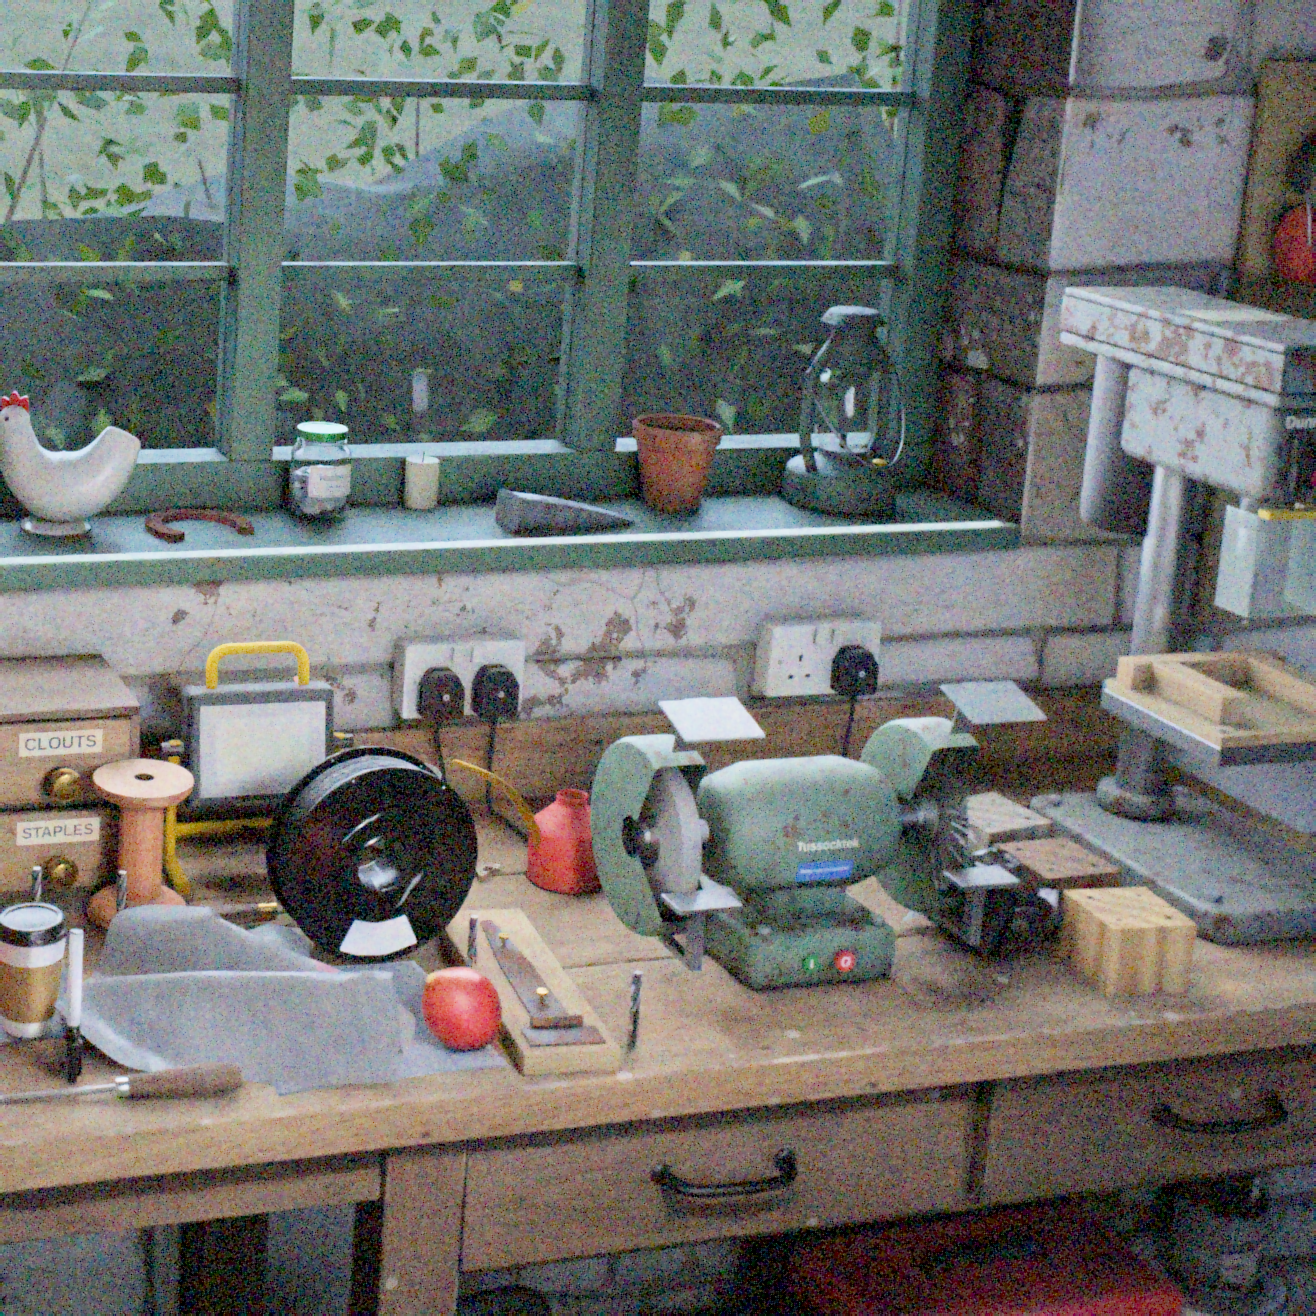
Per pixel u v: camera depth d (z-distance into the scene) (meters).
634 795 2.290
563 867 2.486
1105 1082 2.312
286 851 2.283
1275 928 2.444
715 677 2.831
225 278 2.801
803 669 2.817
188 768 2.471
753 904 2.337
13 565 2.545
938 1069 2.202
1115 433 2.656
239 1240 2.675
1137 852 2.582
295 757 2.493
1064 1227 2.811
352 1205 2.829
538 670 2.765
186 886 2.445
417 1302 2.128
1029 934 2.353
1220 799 2.853
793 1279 2.750
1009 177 2.925
